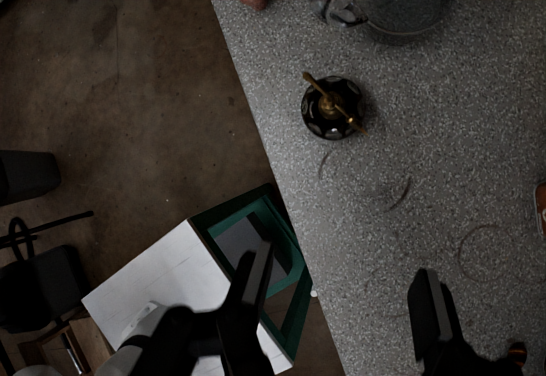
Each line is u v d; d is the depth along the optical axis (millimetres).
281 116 415
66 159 1607
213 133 1402
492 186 364
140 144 1490
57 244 1686
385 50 378
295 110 410
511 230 363
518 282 366
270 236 1221
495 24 343
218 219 779
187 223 658
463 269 382
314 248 422
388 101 383
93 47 1504
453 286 386
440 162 377
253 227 1139
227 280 651
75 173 1601
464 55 357
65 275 1516
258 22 409
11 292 1241
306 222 421
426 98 373
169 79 1424
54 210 1664
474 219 373
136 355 531
